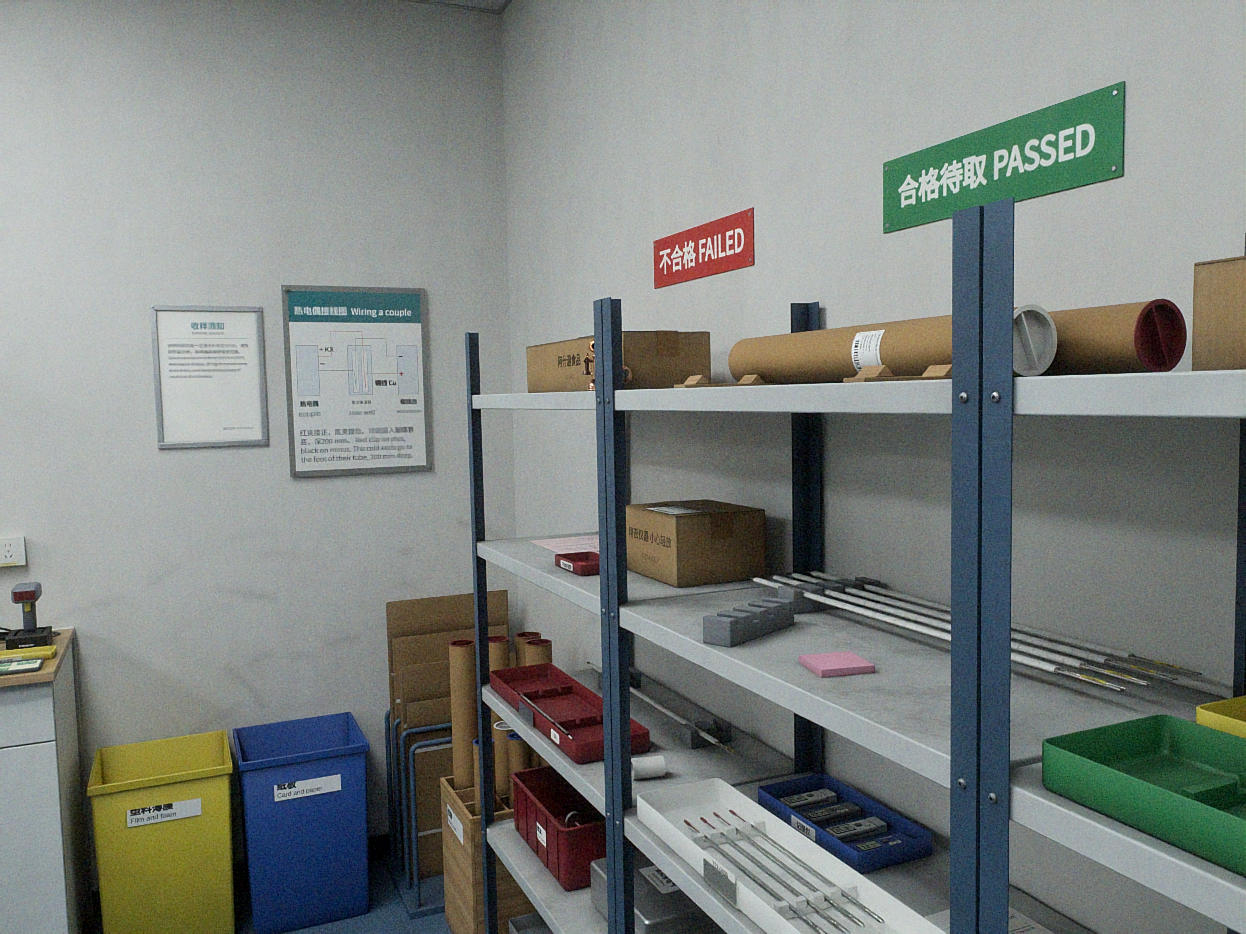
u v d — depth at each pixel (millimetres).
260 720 3381
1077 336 1164
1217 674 1212
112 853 2862
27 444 3051
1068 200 1376
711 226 2268
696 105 2310
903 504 1722
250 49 3240
